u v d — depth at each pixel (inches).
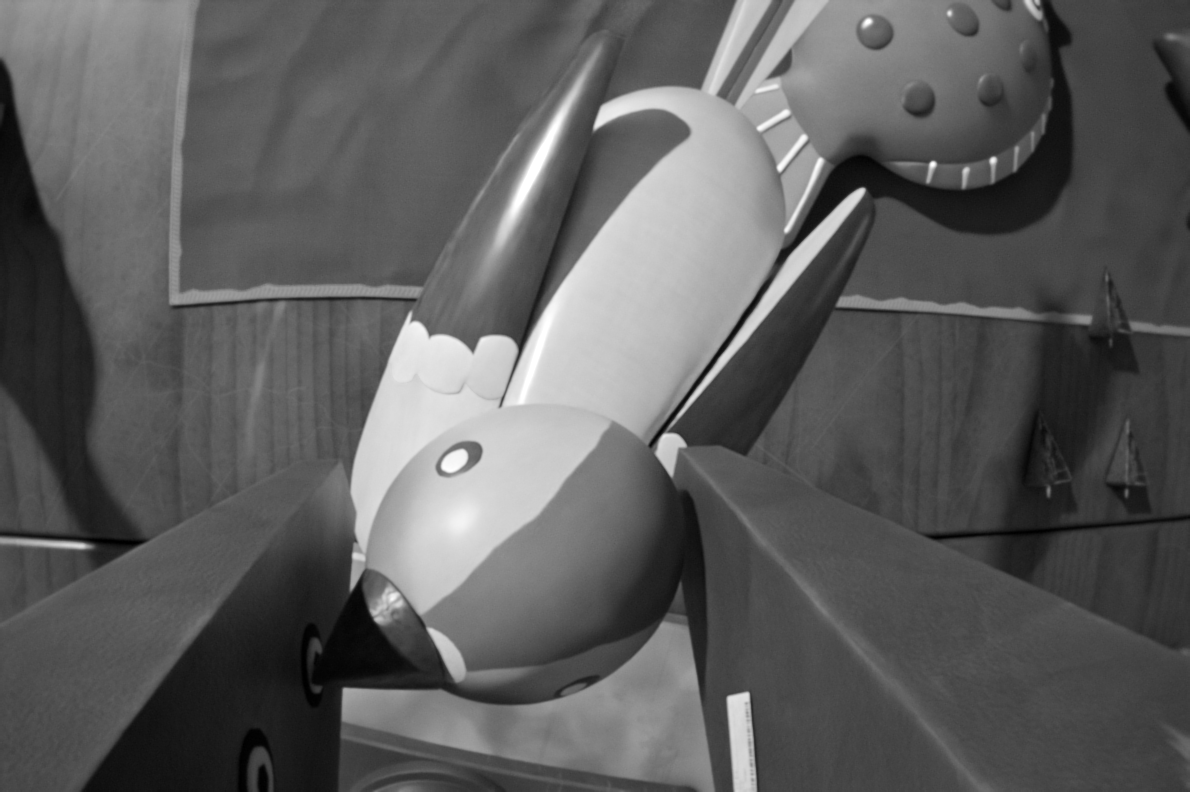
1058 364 11.83
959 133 9.96
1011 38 9.45
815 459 11.55
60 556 10.54
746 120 4.93
